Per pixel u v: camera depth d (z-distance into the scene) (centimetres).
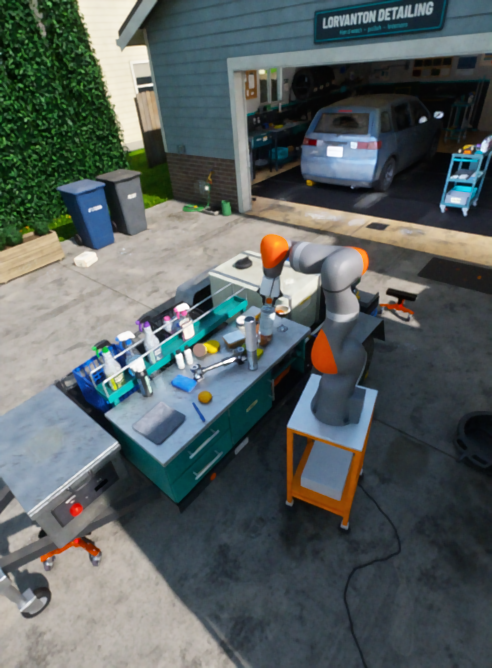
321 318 304.6
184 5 545.9
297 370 257.2
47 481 164.9
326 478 213.0
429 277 441.6
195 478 184.1
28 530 235.9
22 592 207.8
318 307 291.4
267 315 195.8
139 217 627.5
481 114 1038.2
